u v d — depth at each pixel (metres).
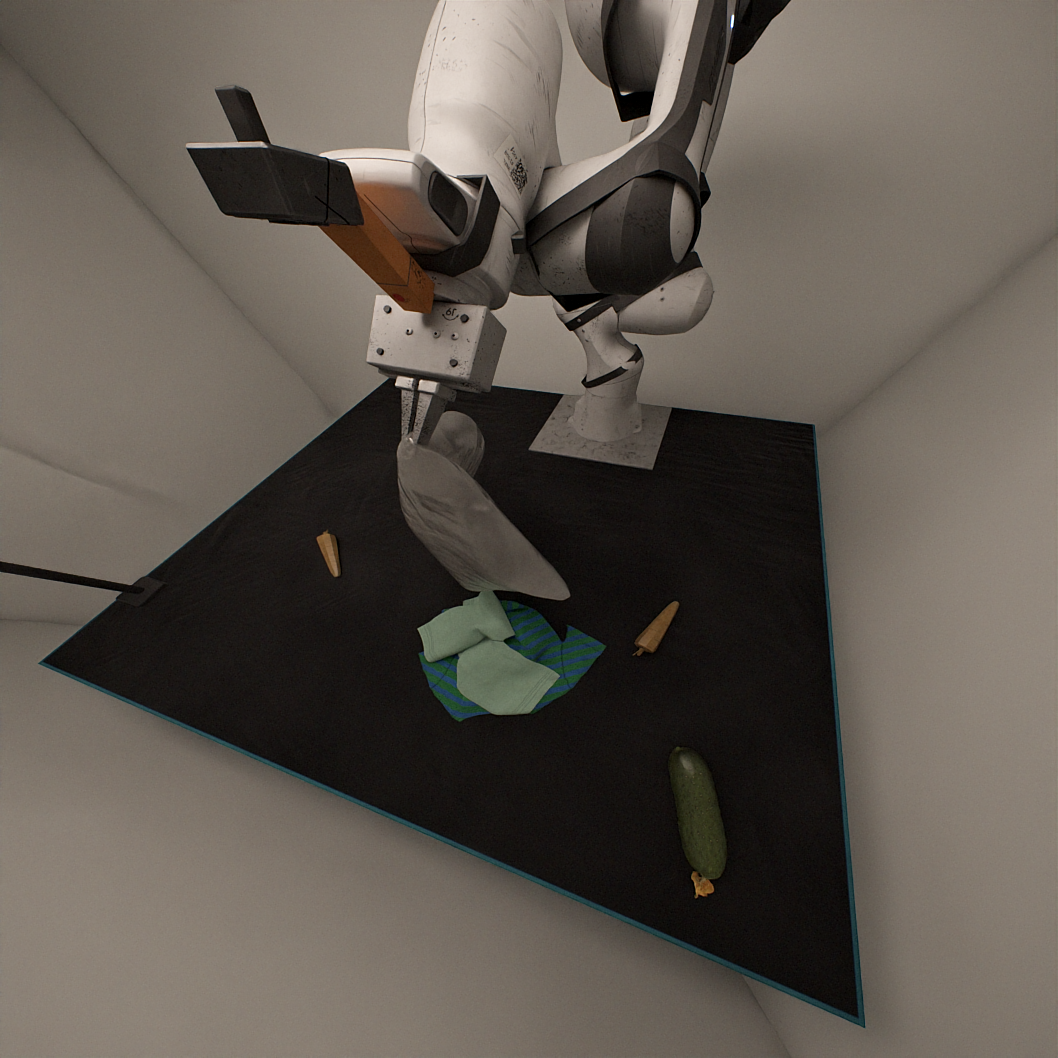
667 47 0.216
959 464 0.573
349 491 0.755
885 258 0.662
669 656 0.510
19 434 0.997
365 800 0.425
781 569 0.588
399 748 0.456
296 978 0.364
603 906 0.361
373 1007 0.360
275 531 0.696
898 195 0.585
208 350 1.317
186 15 0.644
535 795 0.419
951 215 0.588
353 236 0.170
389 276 0.198
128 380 1.155
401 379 0.262
